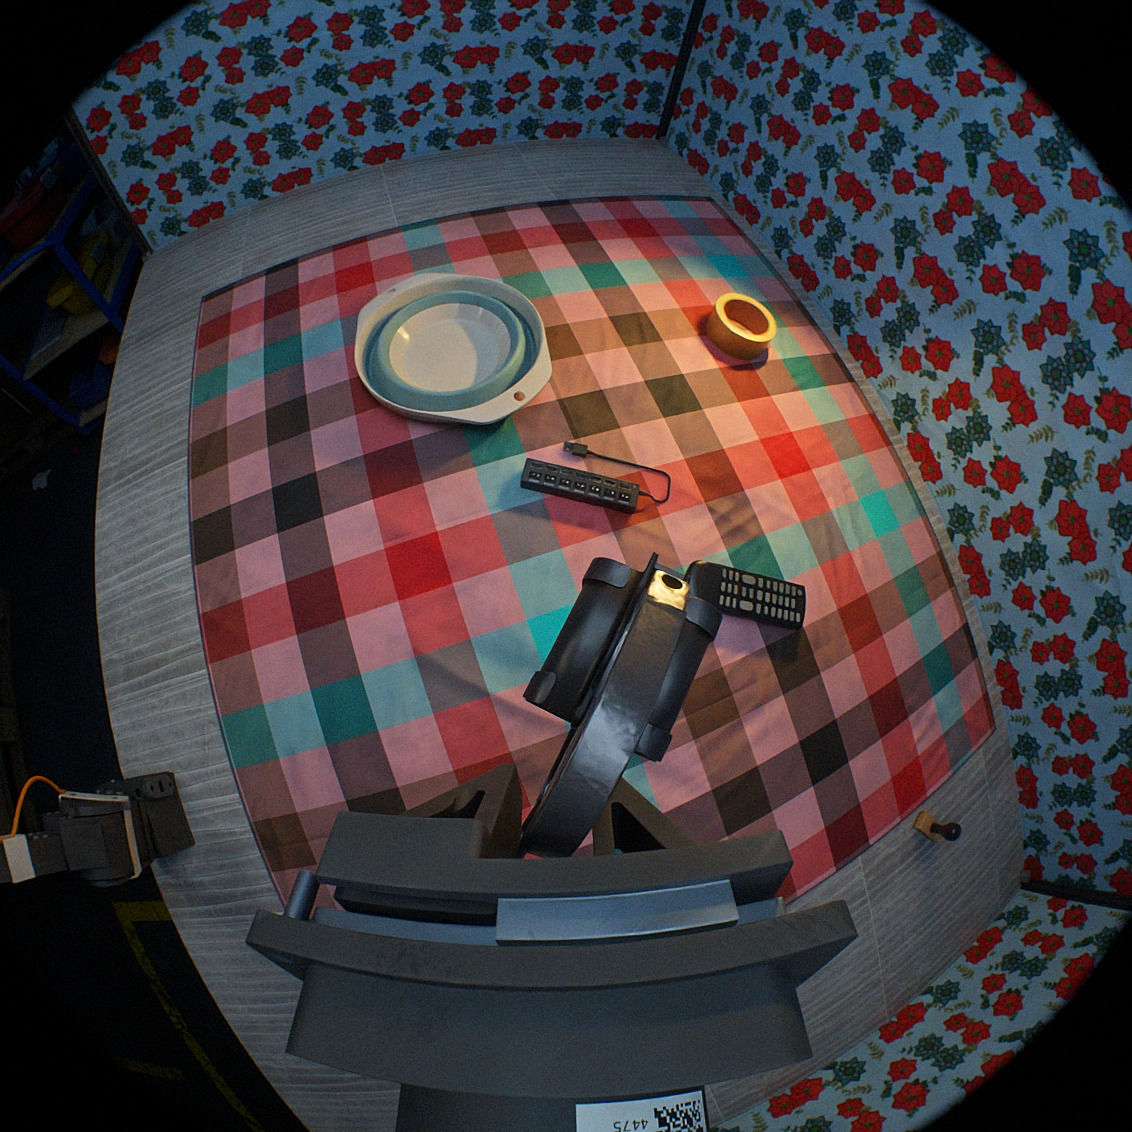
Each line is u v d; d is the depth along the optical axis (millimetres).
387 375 535
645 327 644
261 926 55
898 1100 221
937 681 542
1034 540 449
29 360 806
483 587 515
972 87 218
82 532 1212
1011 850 474
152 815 343
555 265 666
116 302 887
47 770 945
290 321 593
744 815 472
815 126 494
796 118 516
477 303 593
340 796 436
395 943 56
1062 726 419
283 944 53
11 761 904
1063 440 362
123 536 478
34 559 1145
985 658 564
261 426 541
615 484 543
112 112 296
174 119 399
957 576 597
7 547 1129
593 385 603
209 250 636
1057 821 408
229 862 392
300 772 437
